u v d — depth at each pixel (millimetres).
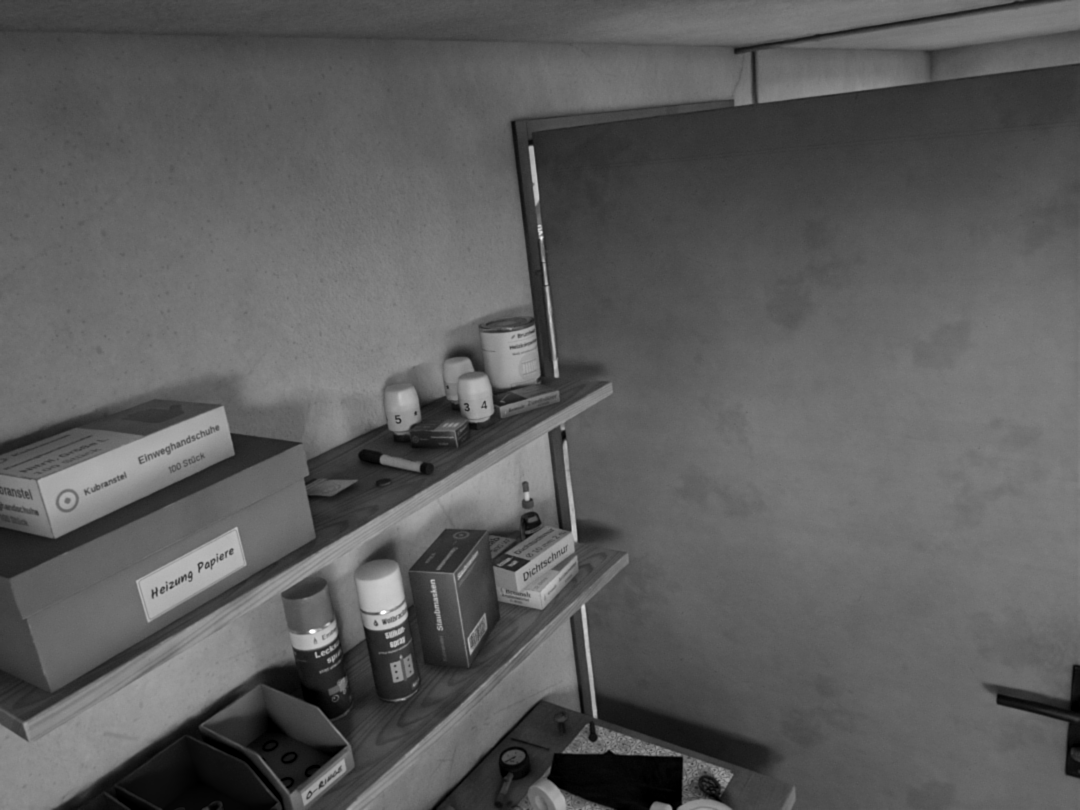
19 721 731
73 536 793
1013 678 1419
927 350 1338
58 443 875
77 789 1036
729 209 1451
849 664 1585
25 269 944
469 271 1558
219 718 1137
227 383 1163
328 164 1276
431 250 1472
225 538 905
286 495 971
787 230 1406
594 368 1709
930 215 1277
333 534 1018
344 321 1324
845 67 3267
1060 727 1399
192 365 1118
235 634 1205
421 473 1175
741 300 1488
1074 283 1199
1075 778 1411
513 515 1727
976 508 1369
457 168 1510
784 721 1708
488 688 1263
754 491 1588
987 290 1265
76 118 975
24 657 770
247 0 903
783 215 1402
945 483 1385
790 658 1655
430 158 1452
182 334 1103
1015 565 1362
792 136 1356
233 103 1138
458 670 1293
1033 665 1394
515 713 1787
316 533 1026
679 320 1569
